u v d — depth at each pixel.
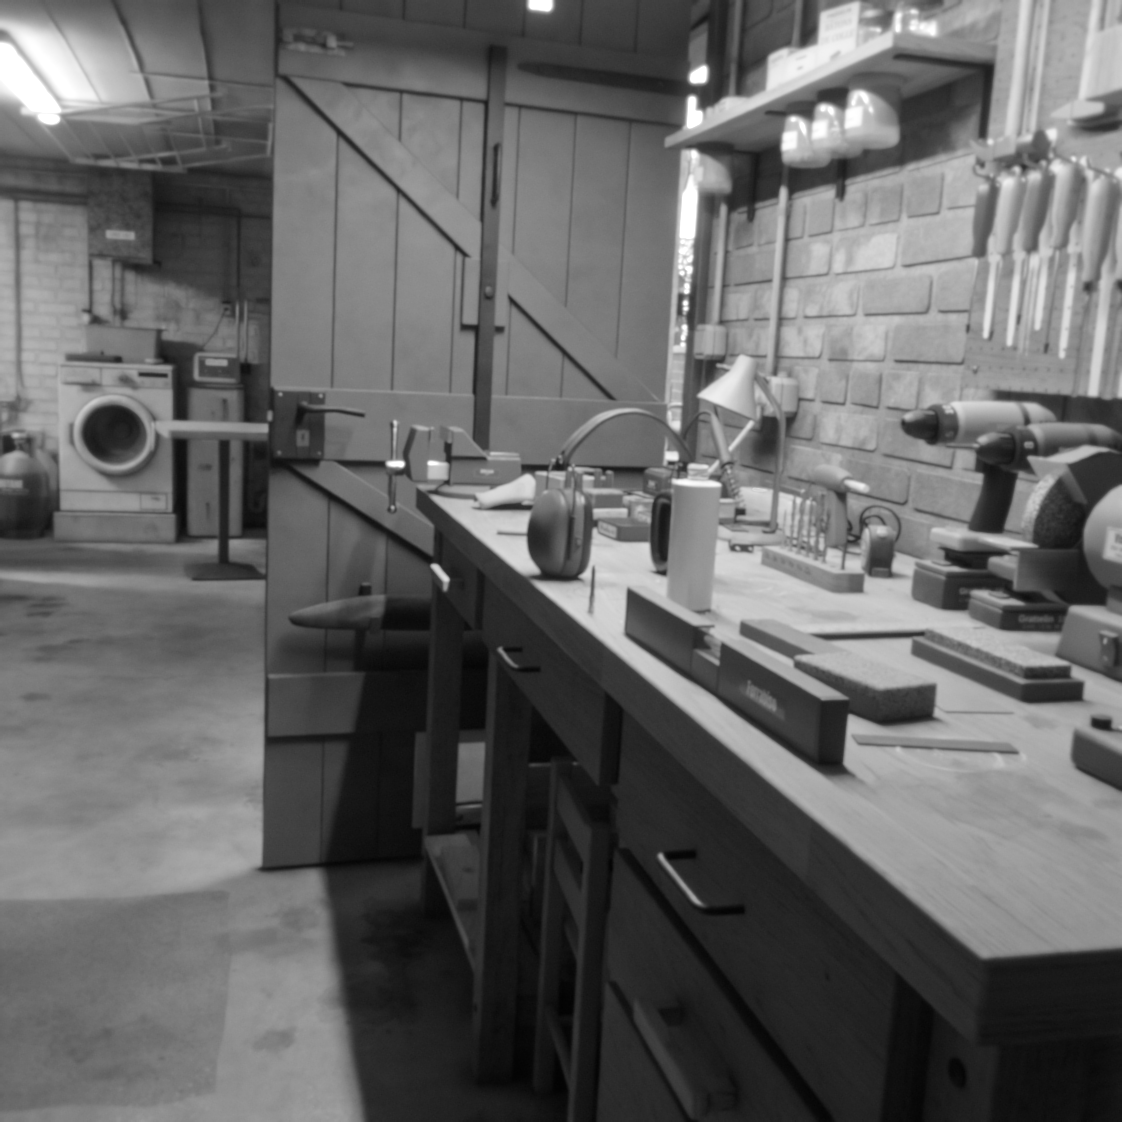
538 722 2.862
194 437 5.737
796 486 2.300
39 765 3.337
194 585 5.868
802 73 2.015
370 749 2.764
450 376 2.681
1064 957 0.596
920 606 1.471
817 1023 0.774
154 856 2.795
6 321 7.243
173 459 7.128
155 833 2.924
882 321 1.998
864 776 0.840
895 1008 0.689
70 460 6.865
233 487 7.261
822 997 0.768
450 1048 2.090
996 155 1.572
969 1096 0.656
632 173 2.730
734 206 2.601
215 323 7.534
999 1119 0.642
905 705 0.978
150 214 6.974
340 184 2.530
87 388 6.822
